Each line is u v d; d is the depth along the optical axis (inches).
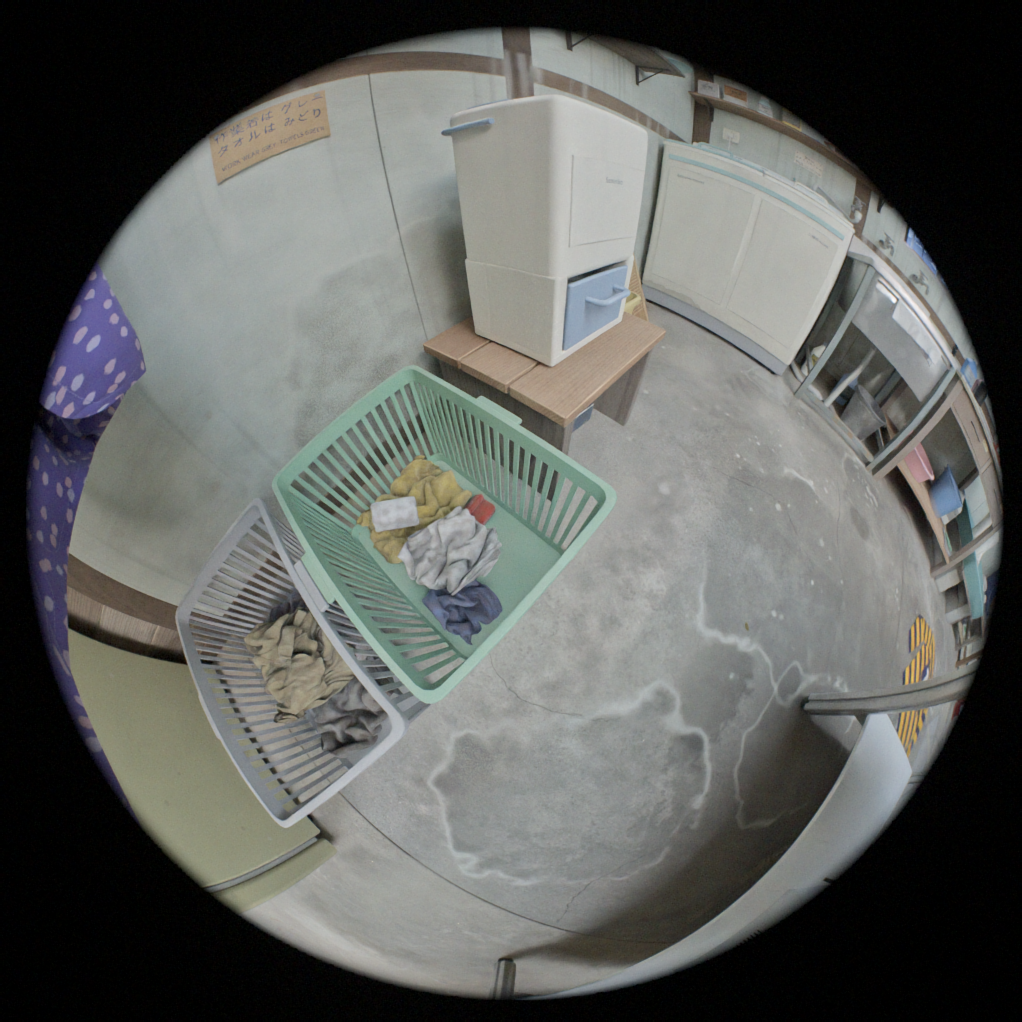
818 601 20.19
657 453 28.54
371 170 8.18
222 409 12.33
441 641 20.22
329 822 13.25
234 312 9.26
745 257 23.92
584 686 19.80
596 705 19.07
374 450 26.54
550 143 5.19
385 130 5.69
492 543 21.71
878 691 7.17
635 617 21.85
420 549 21.32
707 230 24.62
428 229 14.89
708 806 13.26
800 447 28.96
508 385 17.12
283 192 5.72
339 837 12.50
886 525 22.49
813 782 10.48
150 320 4.38
